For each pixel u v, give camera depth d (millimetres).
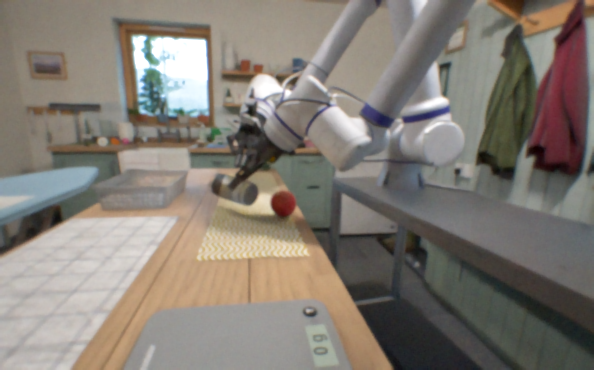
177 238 635
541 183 1619
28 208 781
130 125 2857
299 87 681
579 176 1433
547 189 1587
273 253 569
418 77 656
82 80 2818
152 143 2893
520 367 1374
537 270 554
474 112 2093
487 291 1523
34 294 421
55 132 2886
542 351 1239
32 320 367
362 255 2601
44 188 968
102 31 2751
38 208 821
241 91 3060
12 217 731
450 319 1766
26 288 435
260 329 336
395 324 1326
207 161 2608
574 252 639
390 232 3056
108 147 2427
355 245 2813
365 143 624
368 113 715
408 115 1013
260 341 318
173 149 2919
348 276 2236
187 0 2797
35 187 979
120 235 641
